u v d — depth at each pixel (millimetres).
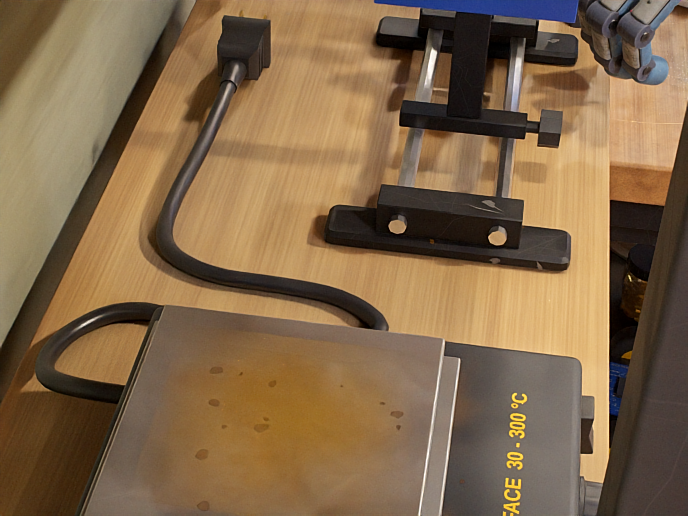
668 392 266
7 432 521
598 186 655
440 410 467
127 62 721
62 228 643
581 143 683
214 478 422
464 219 597
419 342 473
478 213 596
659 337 259
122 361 553
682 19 1067
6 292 577
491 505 441
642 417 272
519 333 573
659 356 261
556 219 634
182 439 435
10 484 501
